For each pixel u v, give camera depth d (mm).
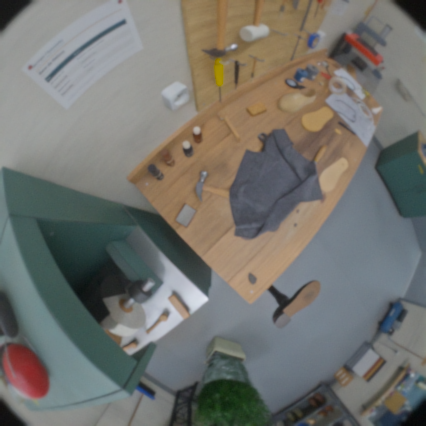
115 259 506
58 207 255
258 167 631
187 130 628
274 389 1341
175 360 1406
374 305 1426
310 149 663
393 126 1146
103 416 479
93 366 103
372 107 704
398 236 1506
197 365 1400
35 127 171
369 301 1436
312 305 1457
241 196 603
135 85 303
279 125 672
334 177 649
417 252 1471
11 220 120
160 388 1267
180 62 328
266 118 675
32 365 69
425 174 797
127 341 589
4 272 110
